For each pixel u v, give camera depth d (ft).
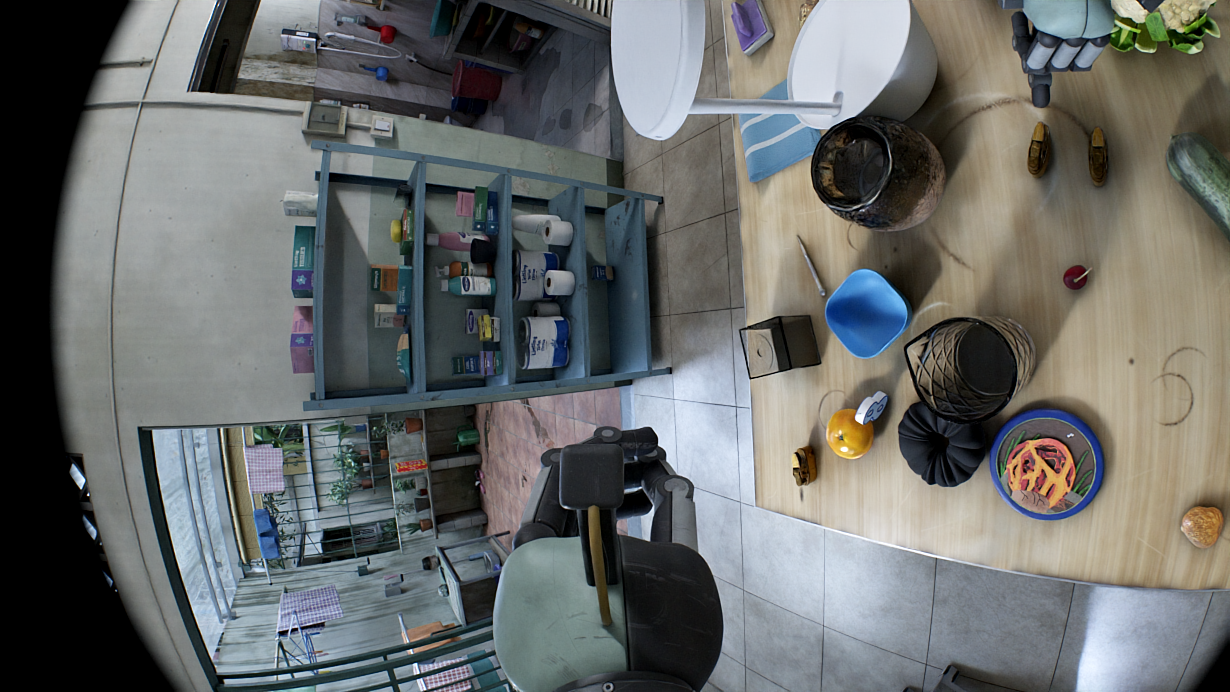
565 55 9.903
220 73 6.022
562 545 0.508
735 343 5.820
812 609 4.822
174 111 3.366
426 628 8.551
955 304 1.612
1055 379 1.330
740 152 2.464
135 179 3.072
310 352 3.895
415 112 14.726
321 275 3.892
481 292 5.337
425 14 10.666
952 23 1.543
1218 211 0.827
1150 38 0.945
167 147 3.353
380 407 5.072
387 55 12.125
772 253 2.302
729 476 5.900
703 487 6.294
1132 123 1.088
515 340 6.360
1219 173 0.792
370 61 12.216
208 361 3.738
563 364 6.185
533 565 0.479
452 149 5.885
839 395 2.005
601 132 8.493
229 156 3.932
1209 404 0.917
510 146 6.479
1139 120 1.067
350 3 9.430
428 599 11.043
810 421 2.124
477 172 6.122
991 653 3.231
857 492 1.922
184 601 3.124
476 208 5.302
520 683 0.411
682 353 6.638
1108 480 1.164
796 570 5.026
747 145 2.343
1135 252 1.121
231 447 10.376
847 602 4.476
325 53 11.192
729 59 2.515
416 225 4.569
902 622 3.966
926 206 1.473
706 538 6.243
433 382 5.547
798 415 2.179
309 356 3.910
